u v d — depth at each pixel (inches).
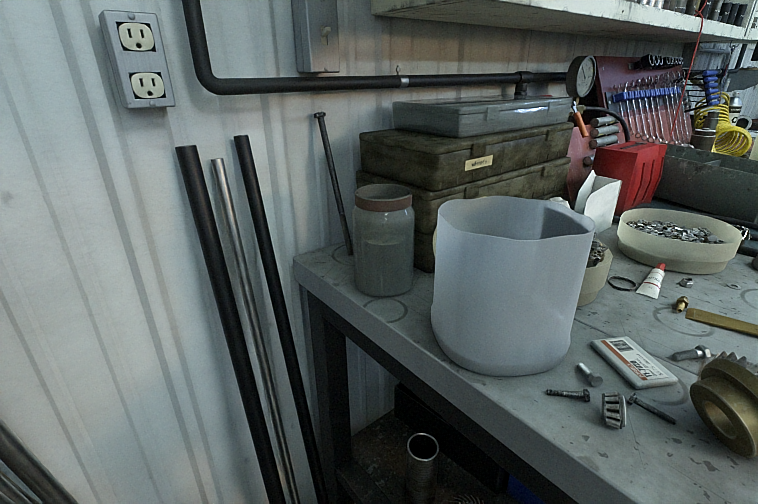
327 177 28.54
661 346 18.25
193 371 26.67
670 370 16.80
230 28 21.51
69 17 17.17
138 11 18.80
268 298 28.63
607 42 47.57
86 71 18.09
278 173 25.72
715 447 13.37
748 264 25.77
